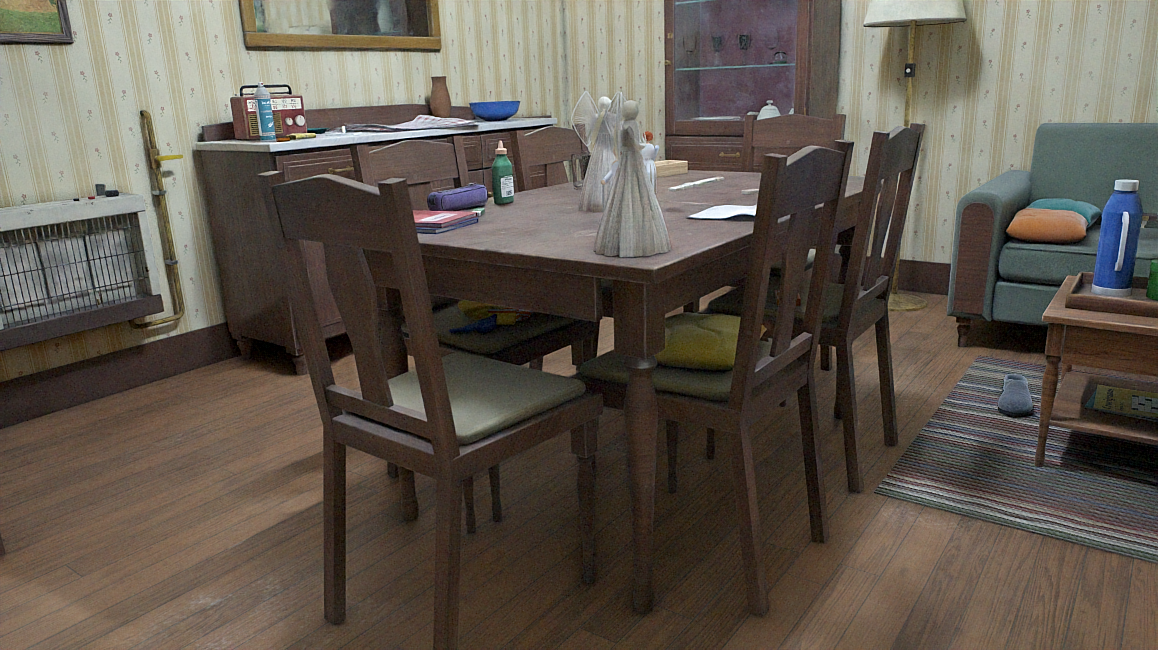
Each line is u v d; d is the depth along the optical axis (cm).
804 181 153.6
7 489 235.8
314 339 156.3
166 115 311.8
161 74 308.2
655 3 456.7
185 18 312.5
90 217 281.1
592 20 483.2
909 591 174.3
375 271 184.8
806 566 184.7
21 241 271.0
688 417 165.1
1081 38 345.0
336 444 163.9
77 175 289.5
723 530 200.8
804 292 232.5
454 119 369.8
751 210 180.0
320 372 158.5
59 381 293.6
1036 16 352.6
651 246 147.6
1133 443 237.1
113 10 291.4
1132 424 216.6
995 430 249.3
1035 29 354.0
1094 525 195.5
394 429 155.8
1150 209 325.3
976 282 312.0
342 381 314.7
